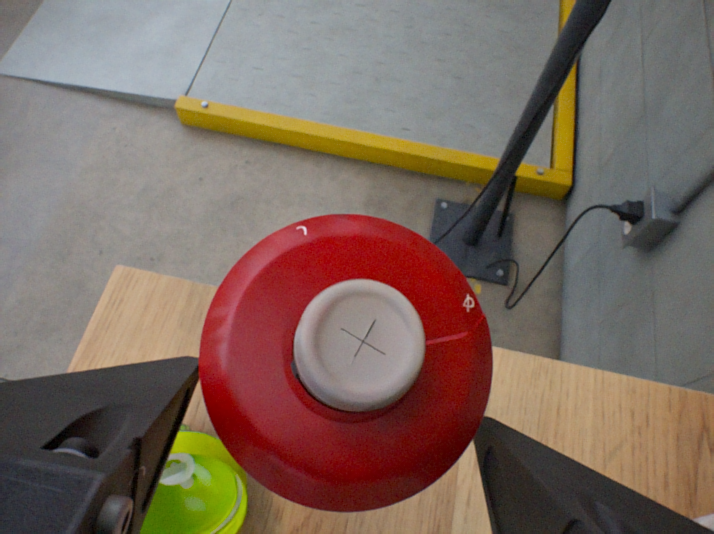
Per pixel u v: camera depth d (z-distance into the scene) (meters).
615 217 1.148
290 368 0.110
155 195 1.449
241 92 1.567
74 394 0.092
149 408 0.093
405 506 0.367
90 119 1.555
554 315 1.343
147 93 1.558
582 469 0.114
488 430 0.130
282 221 1.430
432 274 0.119
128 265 1.354
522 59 1.676
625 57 1.286
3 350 1.244
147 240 1.388
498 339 1.308
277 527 0.358
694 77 0.942
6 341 1.254
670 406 0.405
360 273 0.117
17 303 1.297
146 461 0.090
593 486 0.106
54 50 1.652
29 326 1.273
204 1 1.737
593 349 1.118
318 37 1.681
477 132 1.537
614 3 1.449
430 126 1.540
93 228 1.396
